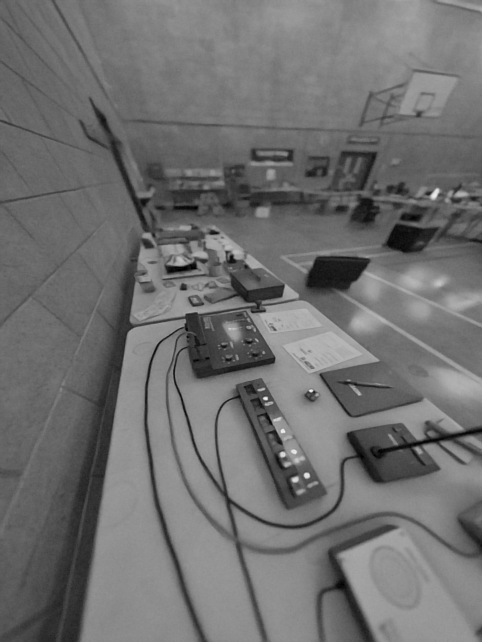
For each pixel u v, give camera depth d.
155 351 0.660
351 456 0.403
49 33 1.424
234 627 0.259
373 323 1.832
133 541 0.321
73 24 2.667
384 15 5.676
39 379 0.464
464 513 0.338
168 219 6.211
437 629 0.236
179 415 0.488
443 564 0.300
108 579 0.291
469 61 6.954
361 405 0.495
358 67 6.325
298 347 0.675
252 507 0.352
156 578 0.291
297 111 6.722
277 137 7.103
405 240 3.362
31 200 0.640
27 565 0.331
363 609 0.248
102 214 1.327
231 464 0.405
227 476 0.389
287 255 3.381
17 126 0.694
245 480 0.383
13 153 0.624
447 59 6.758
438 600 0.252
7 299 0.447
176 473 0.393
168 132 6.272
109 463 0.408
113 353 0.865
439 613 0.245
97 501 0.520
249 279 0.936
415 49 6.366
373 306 2.066
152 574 0.294
